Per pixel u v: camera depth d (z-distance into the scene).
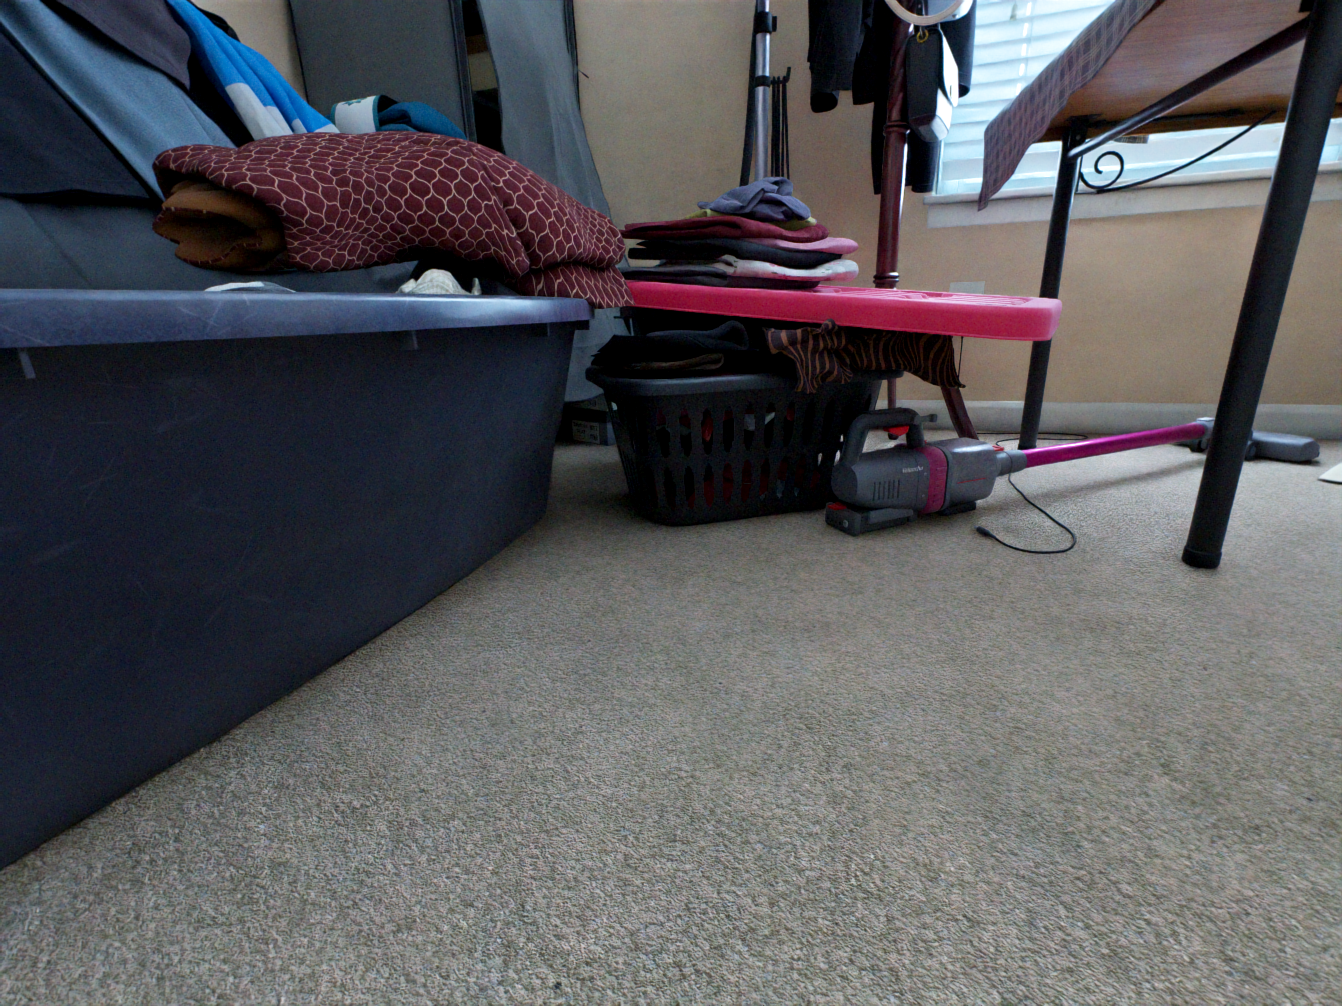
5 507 0.358
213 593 0.500
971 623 0.729
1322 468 1.320
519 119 1.450
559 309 0.723
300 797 0.495
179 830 0.467
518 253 0.748
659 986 0.349
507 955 0.368
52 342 0.320
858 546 0.970
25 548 0.374
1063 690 0.600
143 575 0.438
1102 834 0.439
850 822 0.455
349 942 0.379
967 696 0.595
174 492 0.430
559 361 0.937
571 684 0.632
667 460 1.014
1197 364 1.621
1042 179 1.677
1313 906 0.386
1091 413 1.714
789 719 0.569
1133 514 1.077
